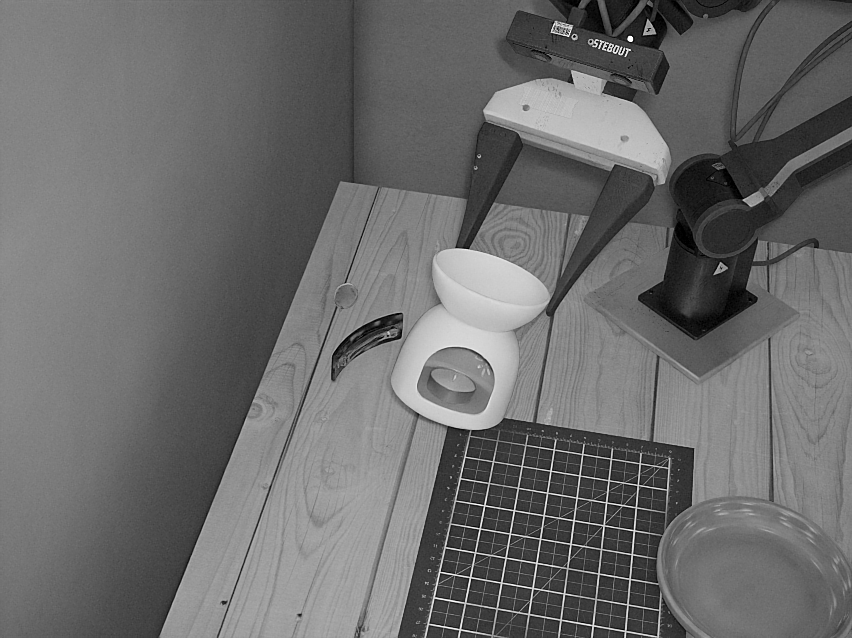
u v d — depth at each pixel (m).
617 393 1.233
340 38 1.865
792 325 1.313
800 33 1.833
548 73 1.944
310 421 1.193
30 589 0.999
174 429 1.321
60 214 0.953
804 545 1.092
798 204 2.019
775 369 1.265
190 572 1.065
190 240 1.283
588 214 2.100
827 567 1.075
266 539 1.092
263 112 1.493
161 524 1.323
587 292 1.339
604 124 1.047
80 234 0.997
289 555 1.081
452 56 1.954
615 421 1.207
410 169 2.102
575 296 1.334
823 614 1.047
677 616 1.018
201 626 1.027
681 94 1.929
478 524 1.109
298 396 1.216
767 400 1.234
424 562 1.077
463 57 1.952
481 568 1.075
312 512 1.115
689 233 1.248
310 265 1.355
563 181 2.066
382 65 1.985
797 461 1.178
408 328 1.290
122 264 1.099
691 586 1.059
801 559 1.086
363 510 1.119
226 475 1.142
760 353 1.281
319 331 1.282
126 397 1.159
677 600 1.044
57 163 0.935
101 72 0.993
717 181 1.216
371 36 1.955
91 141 0.992
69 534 1.066
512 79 1.962
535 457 1.167
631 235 1.411
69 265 0.984
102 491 1.131
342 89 1.933
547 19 1.023
